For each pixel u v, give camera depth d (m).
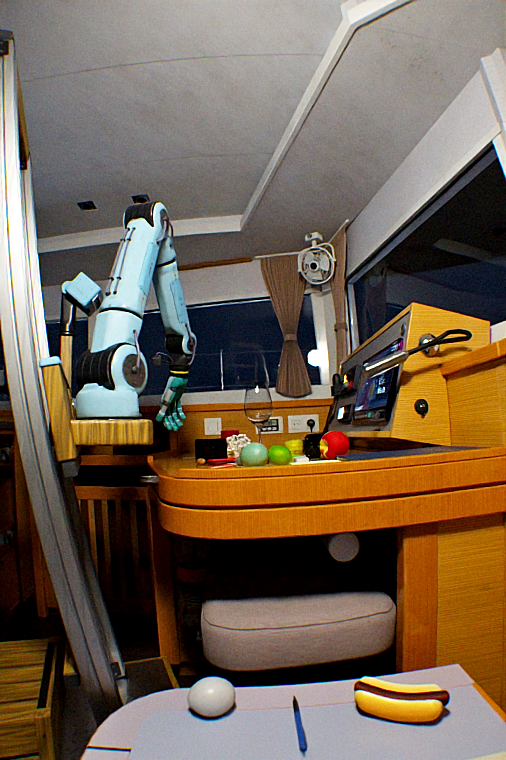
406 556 0.723
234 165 1.660
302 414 2.014
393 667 0.892
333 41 0.933
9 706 0.611
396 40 0.885
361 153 1.388
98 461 1.986
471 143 1.039
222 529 0.714
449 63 0.944
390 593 0.950
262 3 0.919
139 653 1.370
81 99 1.213
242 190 1.850
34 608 1.725
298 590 0.860
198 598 1.129
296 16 0.960
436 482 0.718
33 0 0.844
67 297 1.076
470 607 0.707
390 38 0.880
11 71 0.675
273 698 0.591
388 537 0.986
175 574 1.243
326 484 0.721
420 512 0.710
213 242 2.127
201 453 1.137
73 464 0.636
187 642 1.209
